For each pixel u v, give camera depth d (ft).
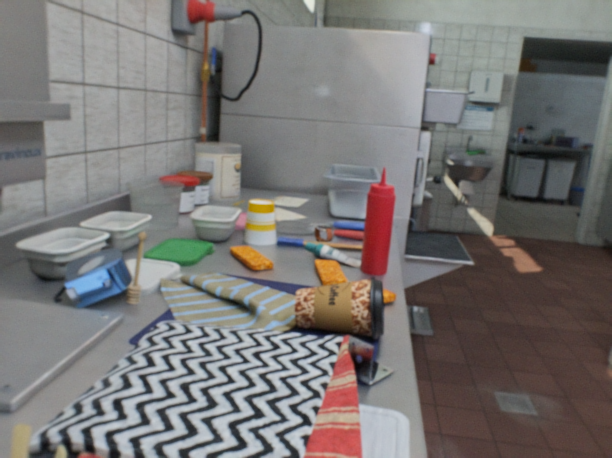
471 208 17.213
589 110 25.999
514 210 22.756
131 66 4.213
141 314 2.314
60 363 1.769
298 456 1.319
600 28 15.507
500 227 18.872
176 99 5.228
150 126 4.690
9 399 1.535
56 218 3.211
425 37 5.518
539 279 12.831
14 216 2.987
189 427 1.402
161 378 1.638
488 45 16.007
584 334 9.589
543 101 26.187
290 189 6.090
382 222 3.040
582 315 10.562
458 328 9.461
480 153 16.562
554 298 11.490
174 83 5.133
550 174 24.887
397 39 5.559
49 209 3.316
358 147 5.875
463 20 15.955
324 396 1.626
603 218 16.438
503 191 27.458
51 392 1.657
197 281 2.642
